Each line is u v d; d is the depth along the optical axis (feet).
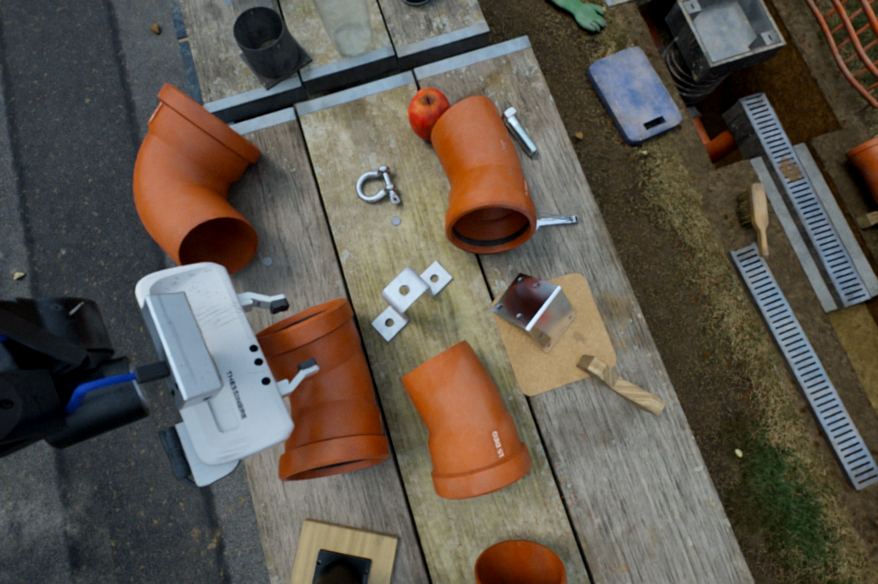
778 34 4.559
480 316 1.644
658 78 4.558
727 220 4.370
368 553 1.466
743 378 4.075
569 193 1.735
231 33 2.352
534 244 1.696
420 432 1.566
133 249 4.388
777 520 3.834
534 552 1.378
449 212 1.389
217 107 2.264
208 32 2.355
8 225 4.454
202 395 0.758
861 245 4.362
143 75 4.771
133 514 3.904
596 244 1.693
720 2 4.871
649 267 4.291
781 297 4.143
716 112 6.039
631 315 1.638
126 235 4.418
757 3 4.654
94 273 4.345
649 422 1.563
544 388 1.579
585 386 1.590
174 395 0.766
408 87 1.835
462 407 1.225
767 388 4.047
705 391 4.058
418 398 1.295
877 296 4.368
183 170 1.429
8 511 3.923
